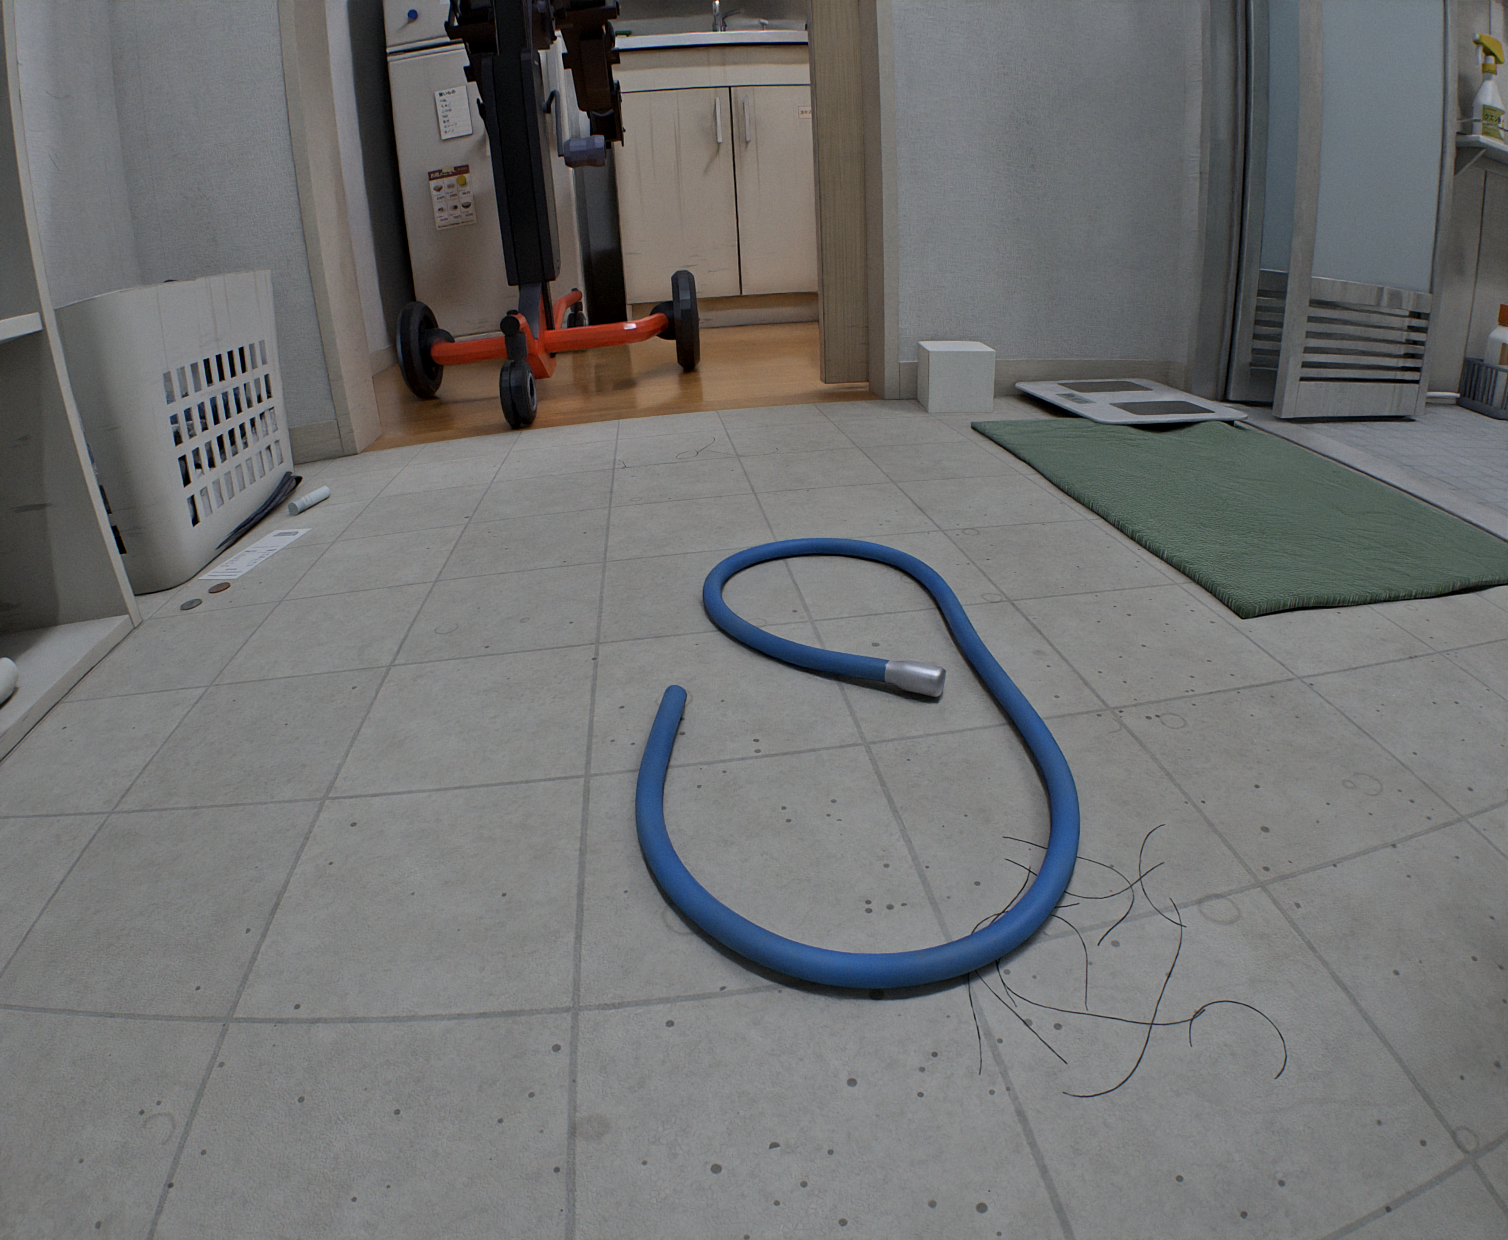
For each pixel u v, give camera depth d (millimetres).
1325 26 817
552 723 471
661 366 1679
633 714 476
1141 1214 200
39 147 714
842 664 490
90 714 503
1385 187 955
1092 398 1110
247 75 889
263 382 897
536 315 1317
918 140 1066
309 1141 234
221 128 917
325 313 1066
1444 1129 196
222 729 479
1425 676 450
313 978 301
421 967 309
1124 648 512
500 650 557
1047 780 383
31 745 466
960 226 1133
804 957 292
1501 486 837
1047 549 669
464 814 399
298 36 880
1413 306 1059
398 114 1885
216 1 826
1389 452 969
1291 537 649
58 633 604
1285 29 914
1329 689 448
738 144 2053
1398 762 376
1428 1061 221
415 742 459
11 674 497
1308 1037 244
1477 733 388
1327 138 900
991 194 1113
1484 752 372
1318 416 1105
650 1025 284
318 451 1158
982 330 1213
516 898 345
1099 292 1200
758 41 1903
